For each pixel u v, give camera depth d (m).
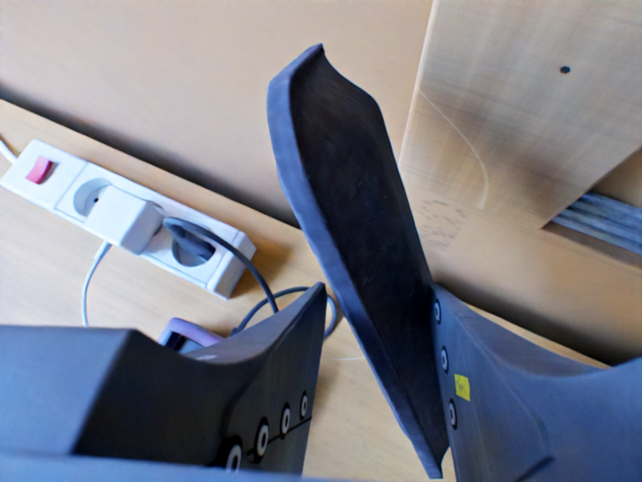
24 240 0.397
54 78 0.402
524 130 0.157
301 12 0.173
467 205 0.232
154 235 0.348
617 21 0.107
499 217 0.228
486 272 0.339
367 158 0.113
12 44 0.370
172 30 0.230
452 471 0.301
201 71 0.257
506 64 0.134
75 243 0.391
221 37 0.215
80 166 0.369
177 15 0.215
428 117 0.176
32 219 0.404
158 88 0.310
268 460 0.082
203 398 0.054
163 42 0.246
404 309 0.138
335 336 0.340
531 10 0.114
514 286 0.338
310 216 0.097
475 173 0.197
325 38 0.180
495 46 0.130
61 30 0.296
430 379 0.159
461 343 0.096
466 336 0.091
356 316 0.116
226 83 0.256
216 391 0.058
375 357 0.126
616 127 0.136
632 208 0.184
